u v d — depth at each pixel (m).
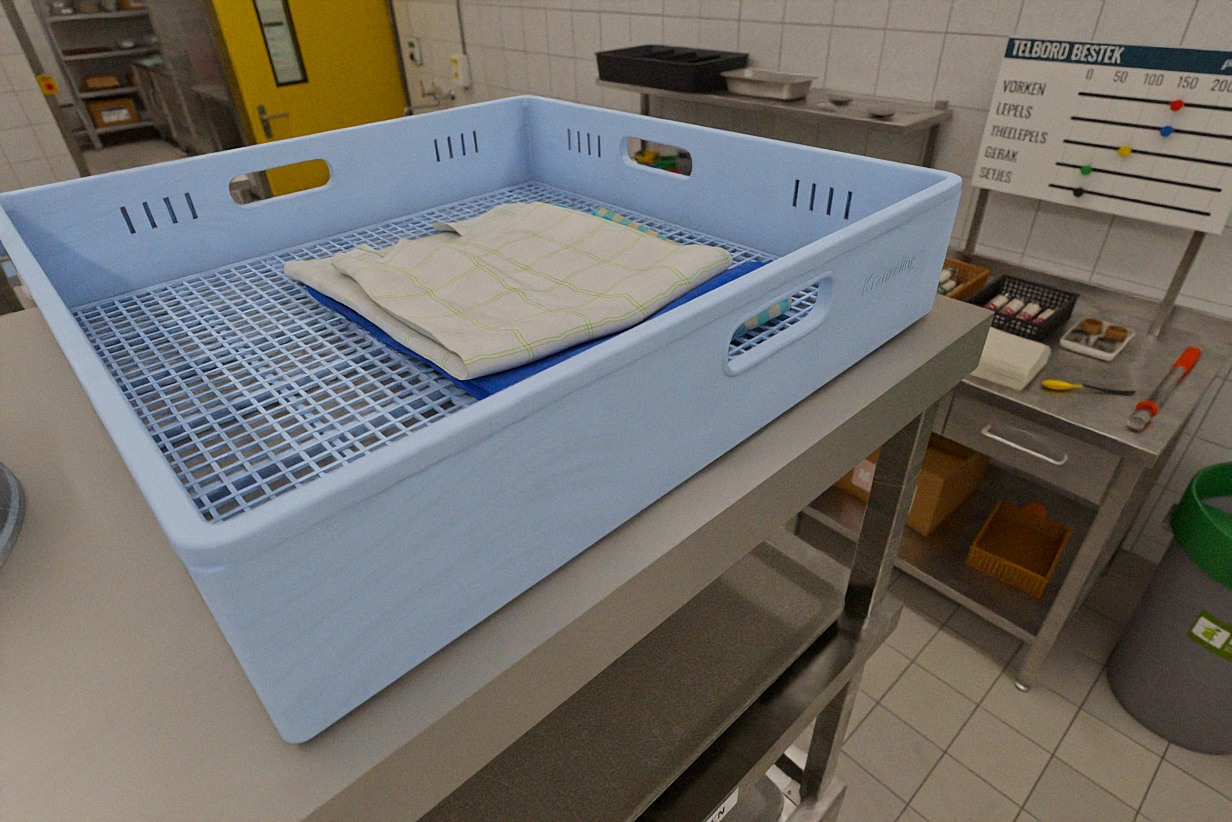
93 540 0.350
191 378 0.454
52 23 7.661
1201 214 1.706
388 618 0.255
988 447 1.771
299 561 0.218
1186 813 1.715
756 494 0.373
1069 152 1.859
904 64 2.212
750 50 2.602
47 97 4.379
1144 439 1.517
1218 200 1.671
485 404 0.252
